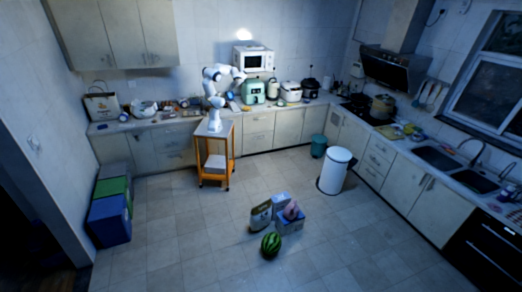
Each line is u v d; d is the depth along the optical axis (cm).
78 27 228.5
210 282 213.2
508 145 231.9
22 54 169.3
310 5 334.7
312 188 321.9
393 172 280.1
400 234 267.8
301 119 365.7
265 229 263.4
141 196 292.5
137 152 292.3
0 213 218.4
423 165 241.9
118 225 222.9
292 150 394.2
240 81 279.5
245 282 215.0
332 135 376.9
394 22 280.7
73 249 203.3
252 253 238.8
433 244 256.8
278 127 356.8
